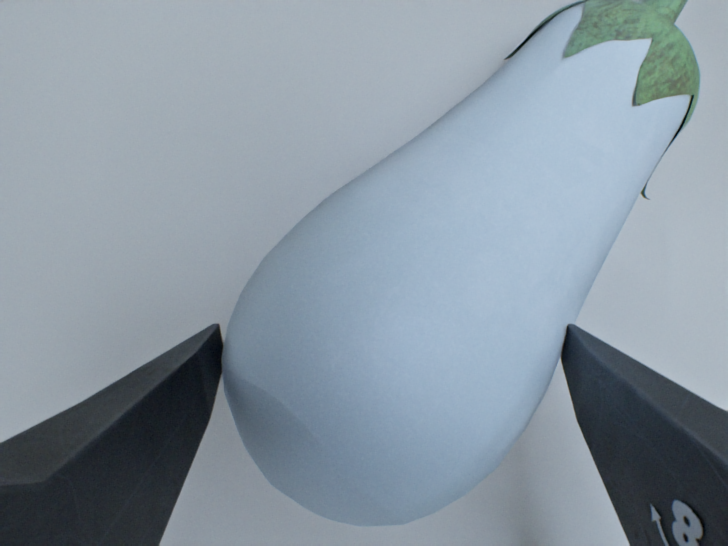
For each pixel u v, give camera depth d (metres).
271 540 0.175
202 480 0.176
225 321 0.178
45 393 0.177
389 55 0.182
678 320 0.177
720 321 0.177
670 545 0.087
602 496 0.175
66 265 0.179
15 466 0.075
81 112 0.181
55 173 0.180
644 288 0.178
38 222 0.180
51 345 0.178
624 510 0.099
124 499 0.089
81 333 0.178
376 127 0.181
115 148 0.181
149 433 0.095
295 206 0.180
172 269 0.179
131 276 0.179
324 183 0.180
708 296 0.178
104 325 0.178
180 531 0.175
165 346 0.178
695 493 0.080
